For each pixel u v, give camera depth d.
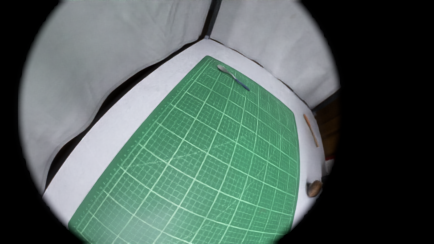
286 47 0.290
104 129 0.162
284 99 0.320
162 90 0.229
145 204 0.113
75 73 0.105
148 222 0.098
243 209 0.119
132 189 0.121
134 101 0.203
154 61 0.271
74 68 0.100
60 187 0.087
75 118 0.125
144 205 0.112
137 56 0.214
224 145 0.181
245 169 0.160
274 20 0.254
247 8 0.279
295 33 0.224
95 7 0.076
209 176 0.148
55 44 0.059
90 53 0.116
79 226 0.064
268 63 0.406
